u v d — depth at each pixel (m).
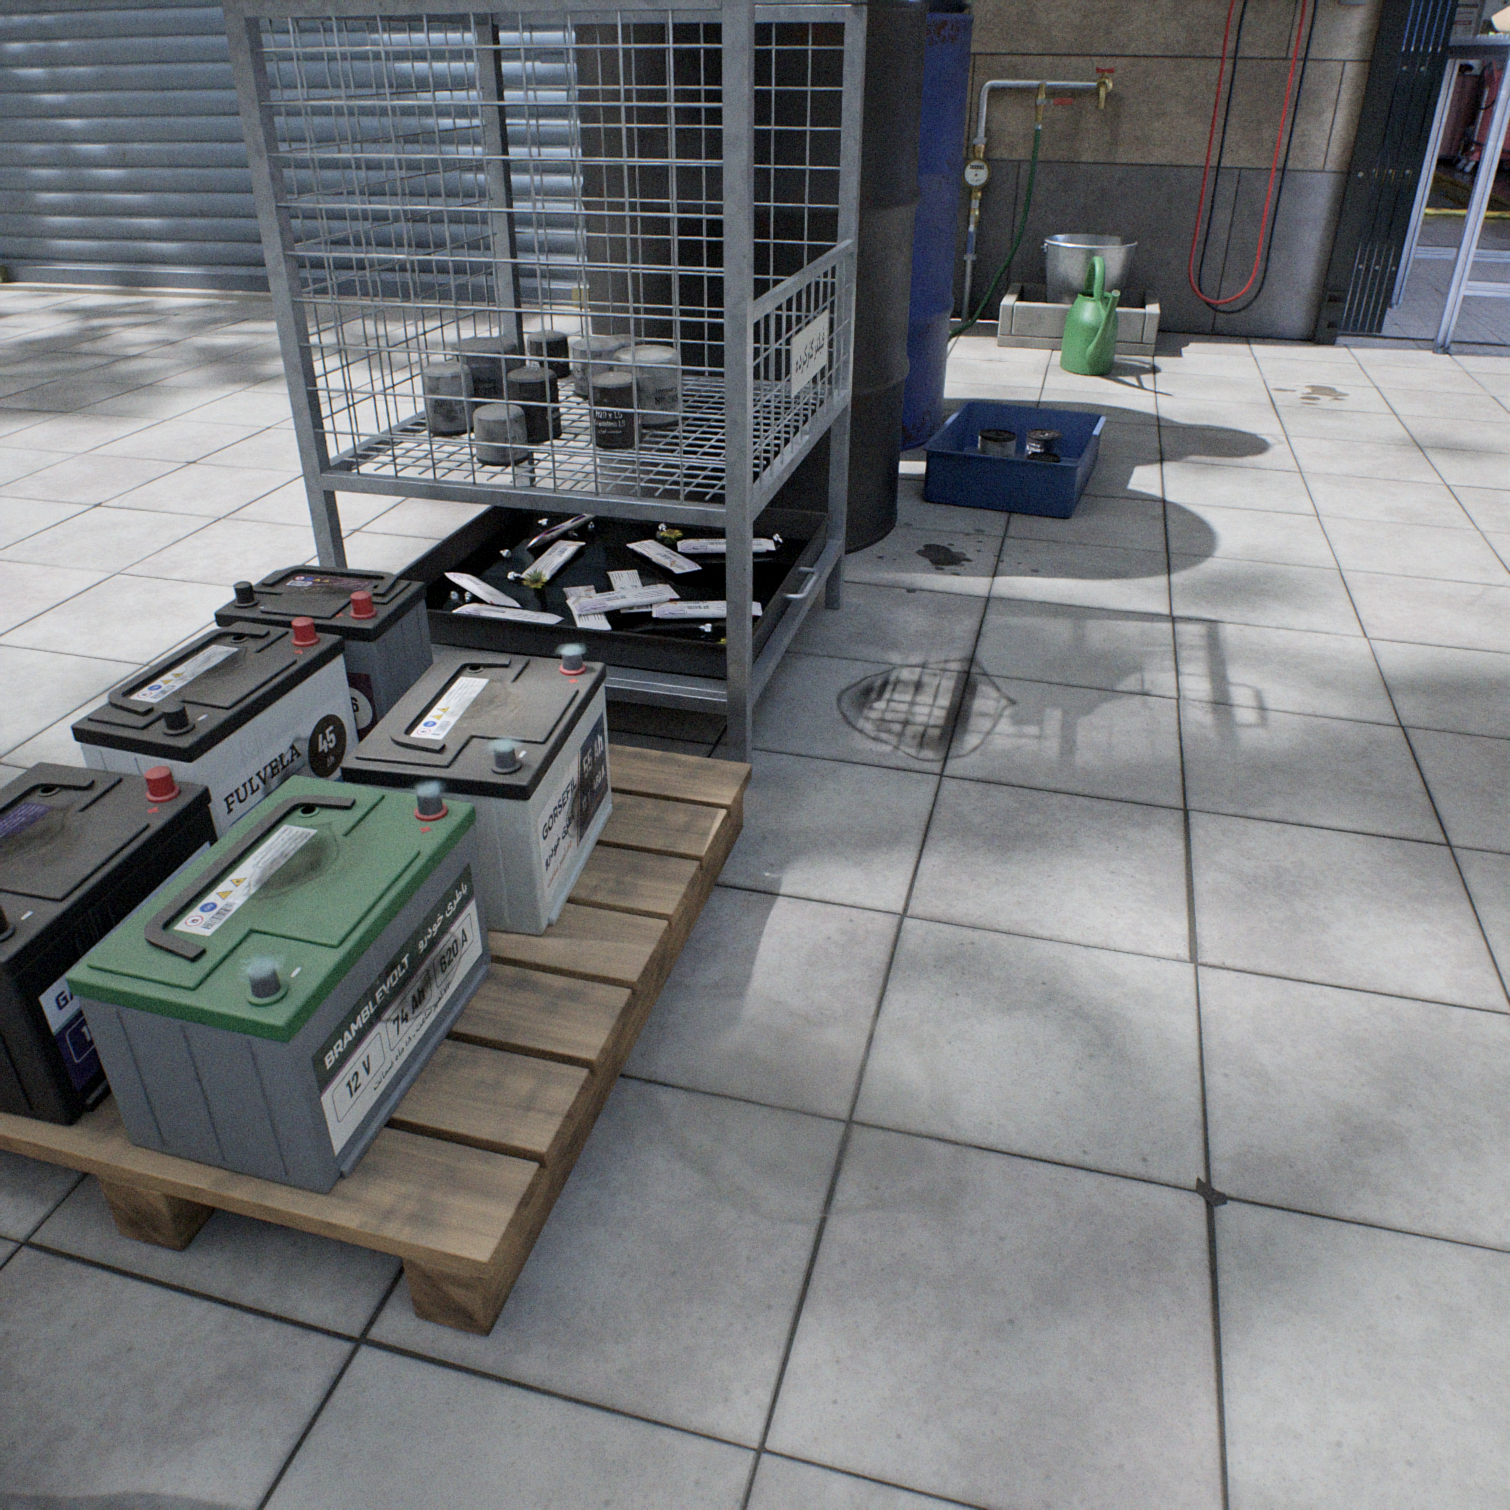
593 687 1.210
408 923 0.936
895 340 2.120
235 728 1.098
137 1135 0.900
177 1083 0.853
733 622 1.416
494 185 1.815
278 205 1.317
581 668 1.226
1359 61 3.484
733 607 1.406
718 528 1.962
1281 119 3.499
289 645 1.216
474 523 1.877
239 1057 0.818
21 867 0.928
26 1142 0.915
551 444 1.370
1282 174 3.632
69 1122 0.922
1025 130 3.803
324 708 1.227
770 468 1.443
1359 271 3.868
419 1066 0.973
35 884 0.909
